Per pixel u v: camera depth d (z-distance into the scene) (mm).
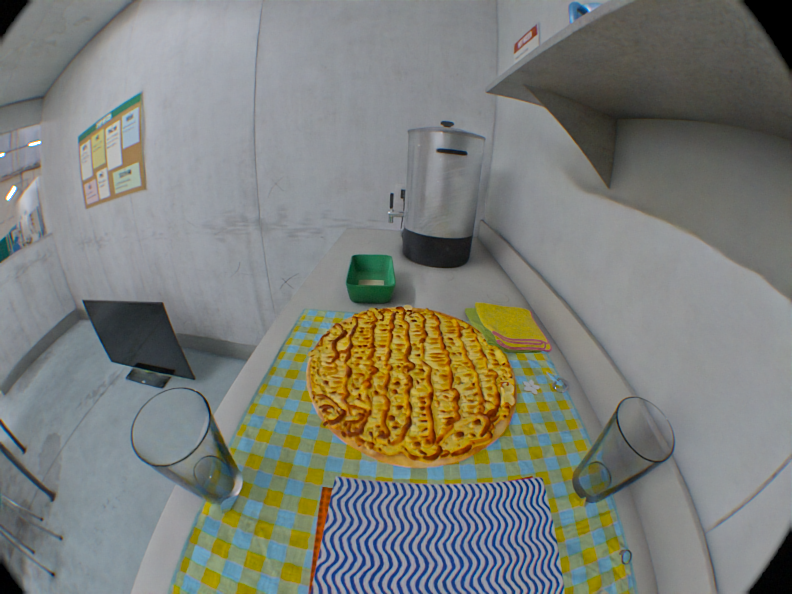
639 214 263
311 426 318
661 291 228
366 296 582
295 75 840
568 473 243
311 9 666
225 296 1416
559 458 266
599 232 367
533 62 193
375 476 263
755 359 70
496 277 756
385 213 1135
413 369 403
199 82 816
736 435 71
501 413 329
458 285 696
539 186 588
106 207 1140
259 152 1017
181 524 166
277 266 1298
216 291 1405
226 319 1502
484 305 558
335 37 748
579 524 180
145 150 973
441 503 231
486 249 984
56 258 1352
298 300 598
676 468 138
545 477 245
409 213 771
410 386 370
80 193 1068
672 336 203
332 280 693
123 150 949
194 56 733
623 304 307
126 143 930
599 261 371
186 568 123
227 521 187
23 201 1654
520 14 455
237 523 189
